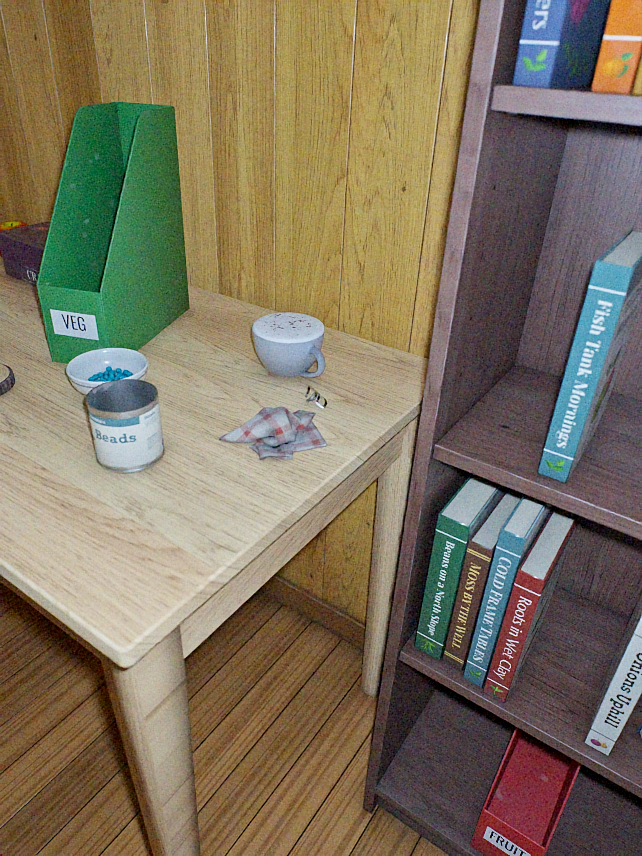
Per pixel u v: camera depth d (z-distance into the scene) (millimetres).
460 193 533
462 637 796
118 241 809
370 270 959
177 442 709
